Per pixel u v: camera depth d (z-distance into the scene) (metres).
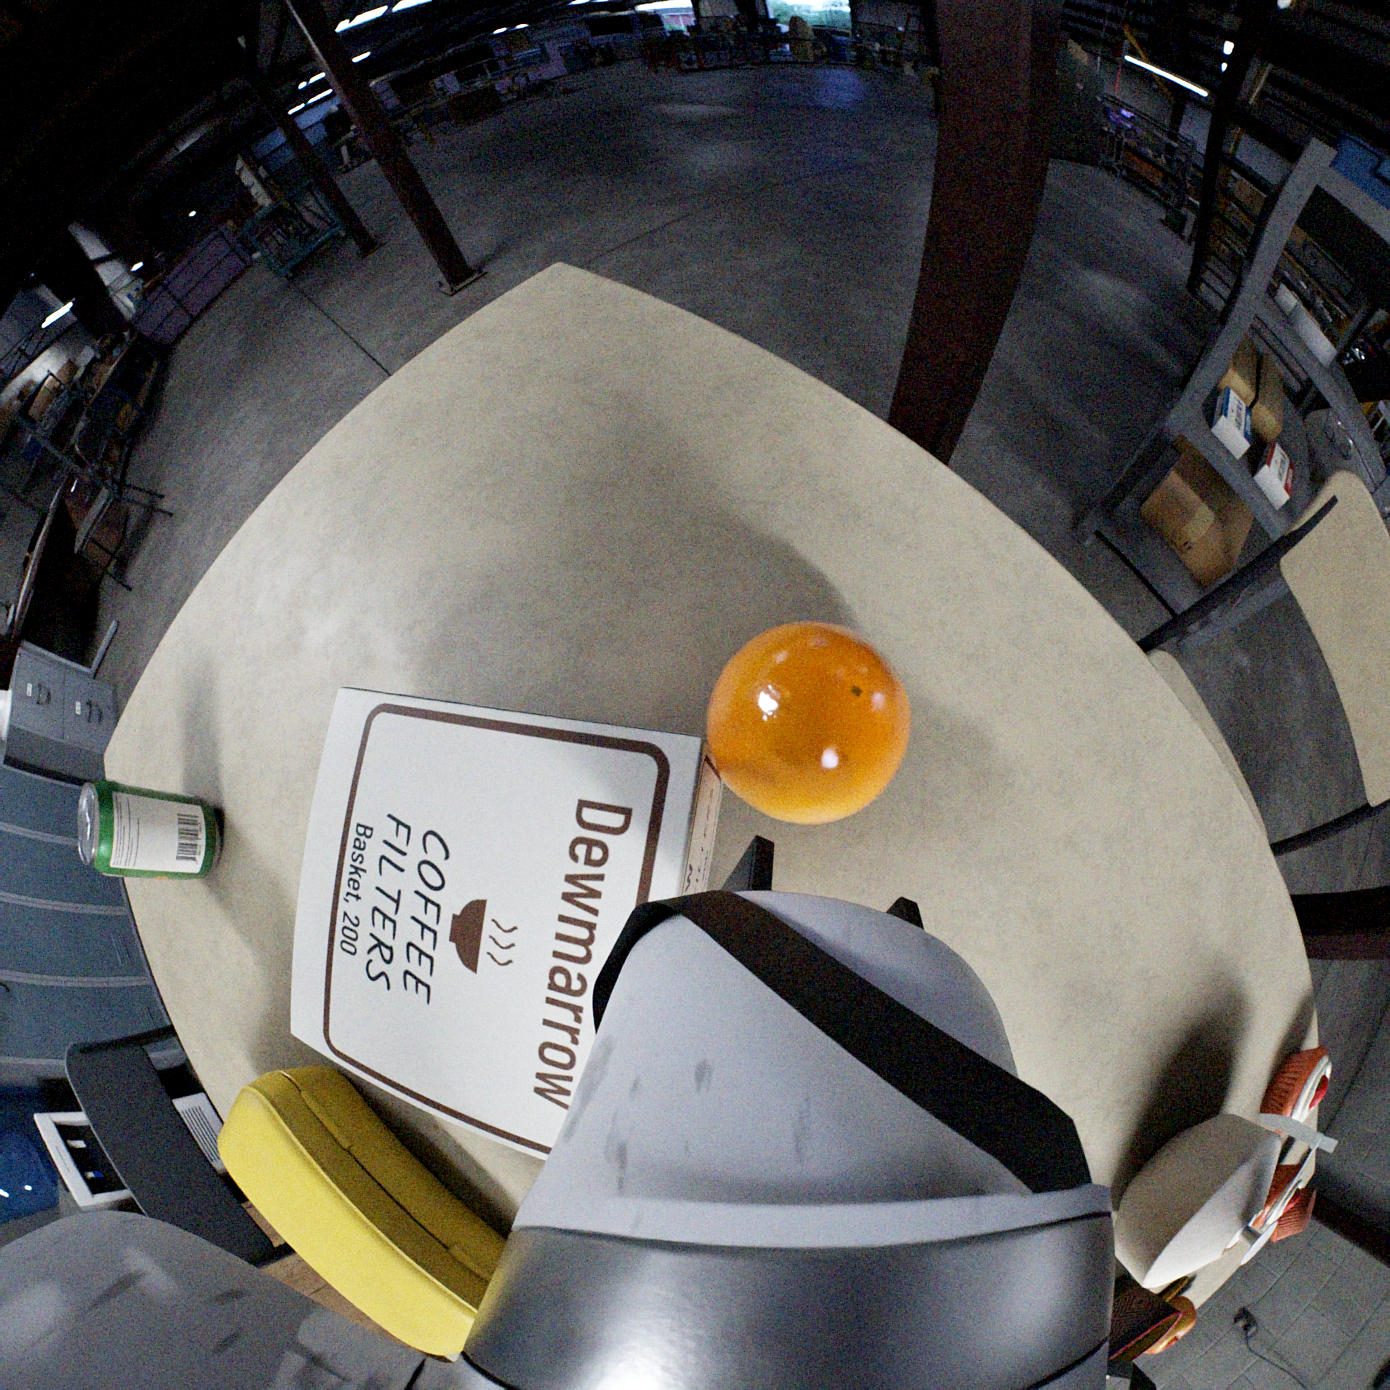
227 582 0.339
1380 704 0.147
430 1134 0.214
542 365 0.325
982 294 0.391
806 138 1.749
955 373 0.522
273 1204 0.141
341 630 0.296
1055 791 0.210
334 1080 0.215
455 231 1.860
